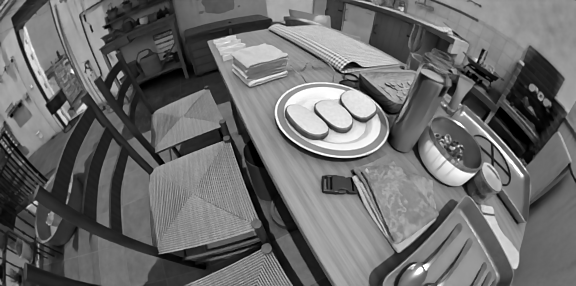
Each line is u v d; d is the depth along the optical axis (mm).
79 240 700
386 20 1553
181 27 1898
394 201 277
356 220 276
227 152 734
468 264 193
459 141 351
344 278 217
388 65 671
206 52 1904
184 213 559
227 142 768
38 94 900
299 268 828
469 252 207
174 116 895
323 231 265
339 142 377
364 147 350
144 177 1134
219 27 1752
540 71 485
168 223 528
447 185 310
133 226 885
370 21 1762
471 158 311
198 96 1007
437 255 208
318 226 271
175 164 688
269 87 518
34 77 719
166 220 534
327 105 435
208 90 1061
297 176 329
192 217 552
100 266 644
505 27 682
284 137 390
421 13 1534
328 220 277
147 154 1276
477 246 210
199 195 613
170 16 1424
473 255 201
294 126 374
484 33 949
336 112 419
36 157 1133
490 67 952
